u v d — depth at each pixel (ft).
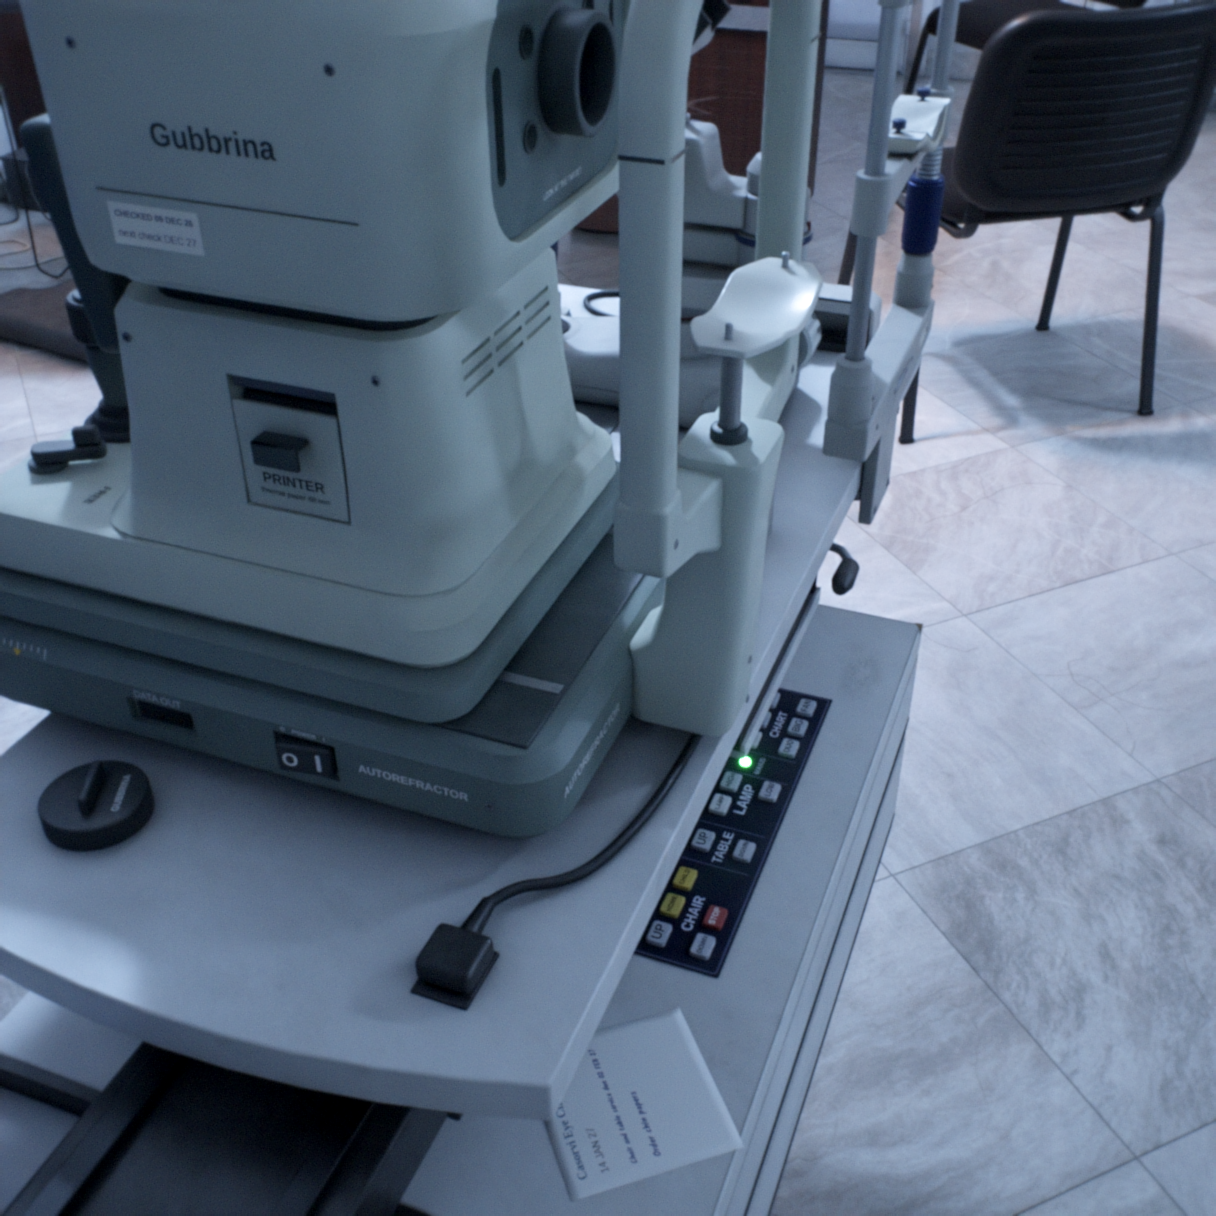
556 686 2.512
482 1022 2.194
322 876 2.461
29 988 2.360
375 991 2.247
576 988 2.248
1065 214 8.721
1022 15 7.657
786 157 2.423
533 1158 2.578
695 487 2.288
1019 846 6.092
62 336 10.303
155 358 2.381
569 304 4.658
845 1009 5.362
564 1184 2.534
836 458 3.741
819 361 4.262
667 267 1.856
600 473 2.880
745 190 3.610
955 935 5.669
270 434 2.355
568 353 3.952
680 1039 2.795
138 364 2.407
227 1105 2.328
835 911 3.342
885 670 3.813
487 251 2.034
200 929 2.361
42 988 2.335
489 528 2.489
